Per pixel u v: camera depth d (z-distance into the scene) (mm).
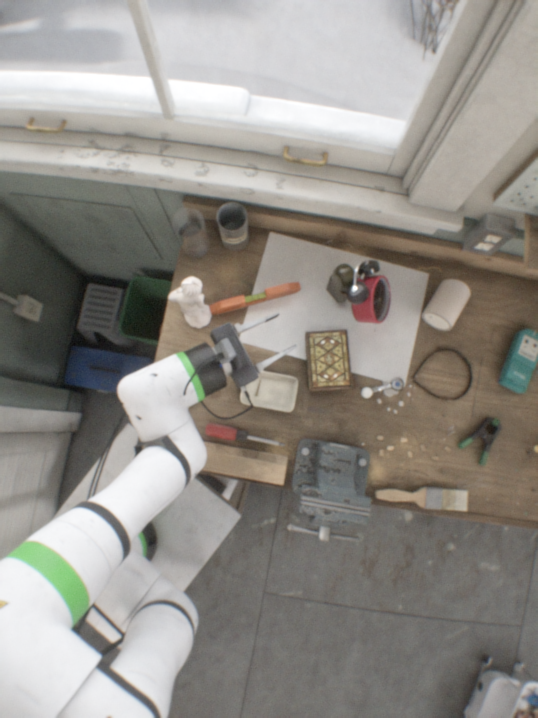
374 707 1676
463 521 1799
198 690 1693
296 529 892
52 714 363
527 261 756
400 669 1702
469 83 542
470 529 1793
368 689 1689
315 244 1043
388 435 972
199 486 1027
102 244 1400
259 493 1823
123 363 1785
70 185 1030
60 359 1769
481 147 623
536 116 533
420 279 1028
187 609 766
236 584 1765
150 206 1071
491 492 950
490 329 1009
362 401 984
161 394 737
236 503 1136
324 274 1031
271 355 1002
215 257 1040
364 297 884
